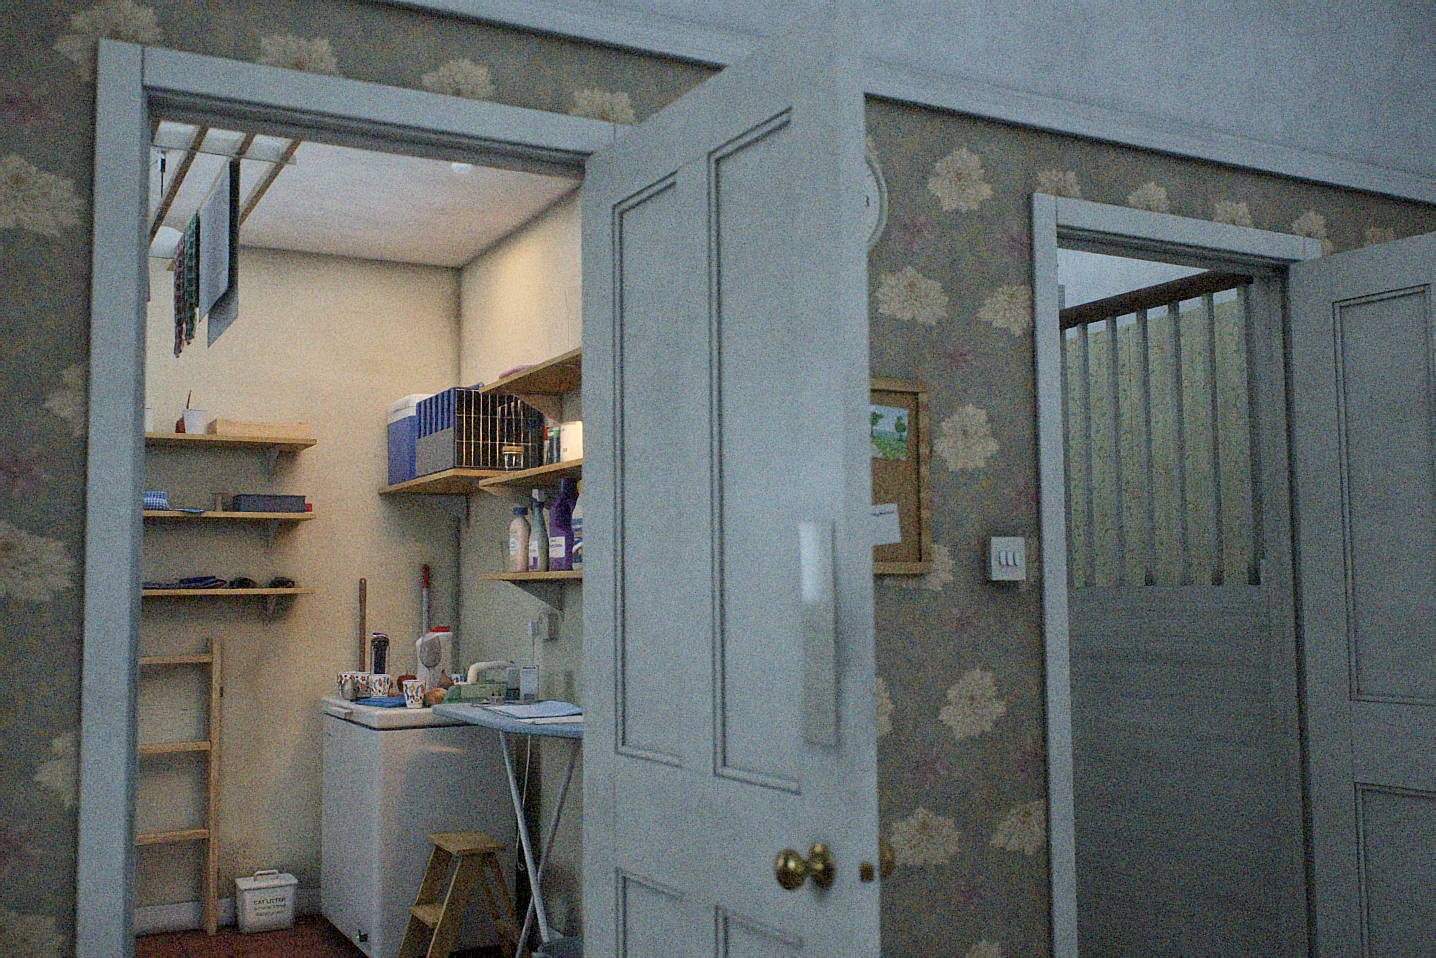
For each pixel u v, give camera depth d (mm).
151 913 5011
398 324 5617
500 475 4743
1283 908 3250
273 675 5286
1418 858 2935
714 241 1996
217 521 5229
